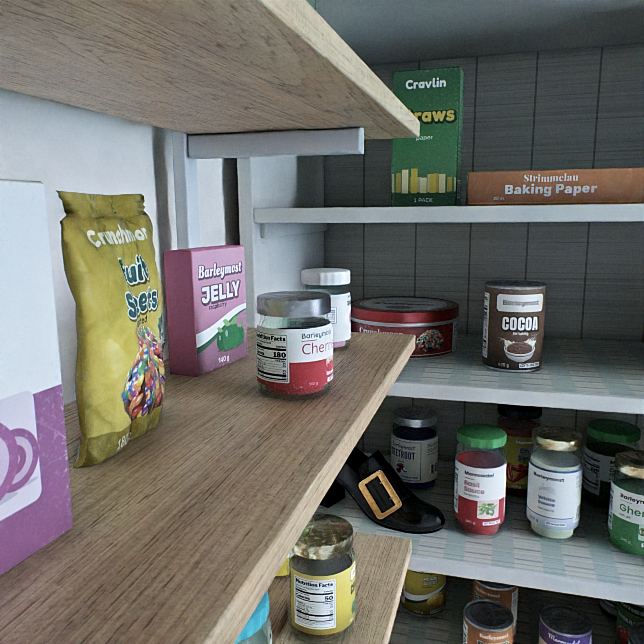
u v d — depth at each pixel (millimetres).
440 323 1002
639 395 804
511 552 924
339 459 424
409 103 950
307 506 353
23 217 277
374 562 791
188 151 706
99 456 395
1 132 500
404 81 947
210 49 336
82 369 383
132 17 281
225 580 271
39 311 288
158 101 494
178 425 467
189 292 588
